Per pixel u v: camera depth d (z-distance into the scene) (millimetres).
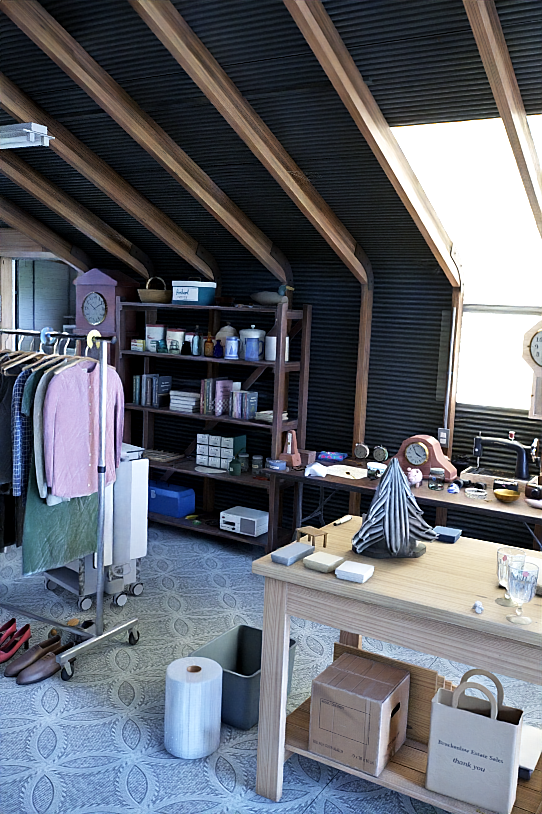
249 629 3493
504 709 2388
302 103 3448
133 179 4597
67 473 3397
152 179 4530
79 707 3195
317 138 3690
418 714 2679
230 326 5338
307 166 3963
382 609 2358
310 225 4639
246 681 3030
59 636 3629
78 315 5906
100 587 3525
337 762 2552
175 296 5260
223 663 3408
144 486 4236
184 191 4592
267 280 5399
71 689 3338
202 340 5745
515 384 4582
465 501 3992
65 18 3251
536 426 4548
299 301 5285
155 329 5611
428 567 2571
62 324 10673
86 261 6055
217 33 3115
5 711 3139
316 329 5239
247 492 5666
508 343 4585
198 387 5813
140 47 3330
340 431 5228
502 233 4173
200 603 4357
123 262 5618
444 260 4312
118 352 5512
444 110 3247
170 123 3875
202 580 4720
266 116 3616
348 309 5104
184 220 5010
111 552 4135
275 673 2589
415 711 2684
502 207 3905
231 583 4691
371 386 5068
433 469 4220
